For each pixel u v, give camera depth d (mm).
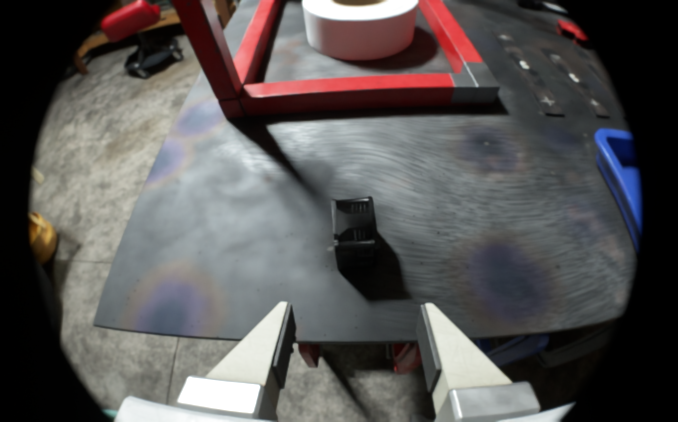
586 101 278
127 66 2033
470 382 85
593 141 248
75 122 1876
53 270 1192
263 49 360
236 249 210
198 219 227
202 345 994
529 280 182
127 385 914
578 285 176
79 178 1525
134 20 1665
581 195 215
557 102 276
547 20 406
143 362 962
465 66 281
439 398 93
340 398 880
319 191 234
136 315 186
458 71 301
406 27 321
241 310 185
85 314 1068
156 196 244
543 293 176
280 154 260
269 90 274
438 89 264
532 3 421
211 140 278
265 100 274
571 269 183
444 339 102
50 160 1668
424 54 340
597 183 220
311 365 287
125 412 62
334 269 197
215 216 228
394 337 170
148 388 911
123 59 2362
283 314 117
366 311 180
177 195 242
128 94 1977
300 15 429
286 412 865
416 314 177
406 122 272
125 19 1612
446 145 253
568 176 226
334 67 334
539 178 227
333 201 180
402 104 281
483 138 255
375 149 256
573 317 165
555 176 227
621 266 178
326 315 180
